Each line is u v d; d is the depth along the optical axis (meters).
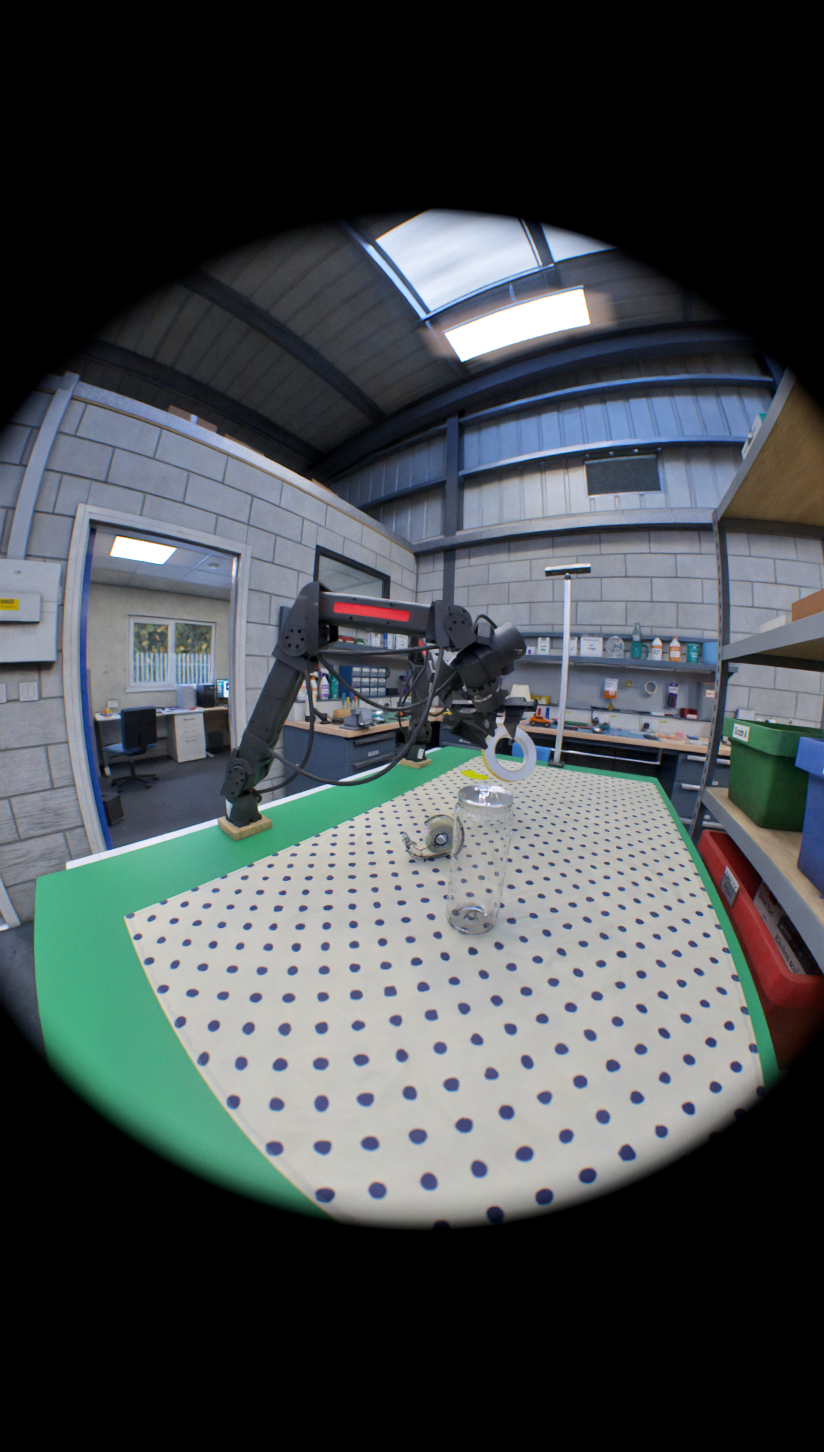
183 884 0.347
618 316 1.508
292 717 2.027
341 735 1.765
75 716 1.033
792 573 1.478
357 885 0.406
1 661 0.679
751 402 1.344
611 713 2.314
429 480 3.227
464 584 3.128
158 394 2.164
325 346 2.160
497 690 0.506
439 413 2.911
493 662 0.465
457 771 0.992
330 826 0.581
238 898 0.344
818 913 0.196
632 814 0.643
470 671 0.473
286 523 1.928
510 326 1.447
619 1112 0.108
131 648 3.334
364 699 0.495
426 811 0.677
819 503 0.367
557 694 2.696
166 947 0.238
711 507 1.883
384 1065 0.166
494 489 2.991
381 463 3.776
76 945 0.192
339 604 0.460
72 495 0.819
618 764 2.488
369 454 3.878
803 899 0.231
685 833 0.527
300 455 3.856
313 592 0.438
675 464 1.968
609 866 0.445
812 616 0.278
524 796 0.778
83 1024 0.121
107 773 2.753
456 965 0.274
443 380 2.775
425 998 0.233
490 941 0.308
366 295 1.585
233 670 1.808
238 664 1.802
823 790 0.262
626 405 2.068
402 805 0.705
